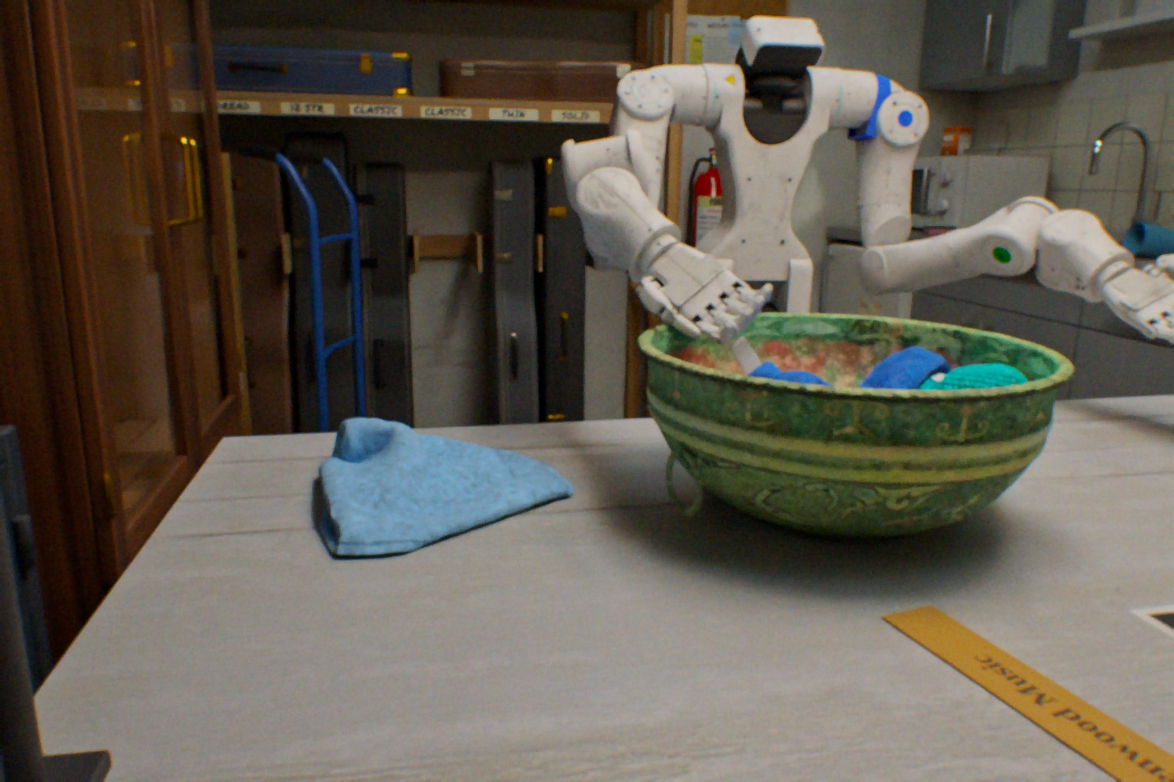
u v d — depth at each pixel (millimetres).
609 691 537
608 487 895
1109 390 2102
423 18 2964
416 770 464
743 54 1421
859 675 558
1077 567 720
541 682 546
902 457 653
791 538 772
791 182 1478
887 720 512
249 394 2698
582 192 951
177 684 540
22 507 965
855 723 508
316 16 2894
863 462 659
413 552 734
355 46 2940
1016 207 1270
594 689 539
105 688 534
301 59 2501
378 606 641
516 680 548
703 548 748
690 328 872
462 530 768
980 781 460
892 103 1453
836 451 660
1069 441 1078
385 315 2803
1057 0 2843
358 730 497
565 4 2960
